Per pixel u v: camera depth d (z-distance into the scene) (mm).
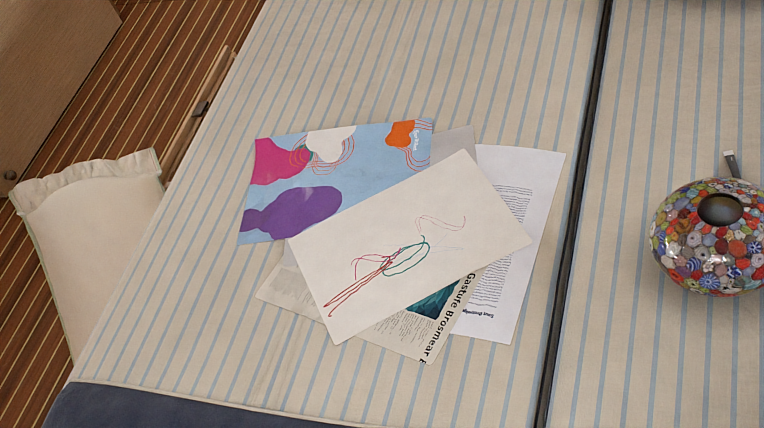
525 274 1098
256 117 1459
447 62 1414
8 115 2461
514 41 1393
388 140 1332
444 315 1088
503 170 1215
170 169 1853
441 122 1325
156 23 2853
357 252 1194
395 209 1227
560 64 1329
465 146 1269
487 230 1154
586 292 1057
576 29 1372
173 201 1390
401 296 1126
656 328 991
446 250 1152
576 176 1202
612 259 1073
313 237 1238
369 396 1046
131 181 1748
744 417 898
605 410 947
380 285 1147
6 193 2462
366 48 1495
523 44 1382
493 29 1429
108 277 1756
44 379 1986
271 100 1477
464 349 1050
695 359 954
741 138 1130
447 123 1319
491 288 1096
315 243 1229
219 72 2023
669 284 1024
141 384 1161
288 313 1165
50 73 2608
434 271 1136
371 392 1049
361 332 1109
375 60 1468
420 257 1157
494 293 1090
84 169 1774
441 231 1176
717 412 909
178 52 2702
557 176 1189
